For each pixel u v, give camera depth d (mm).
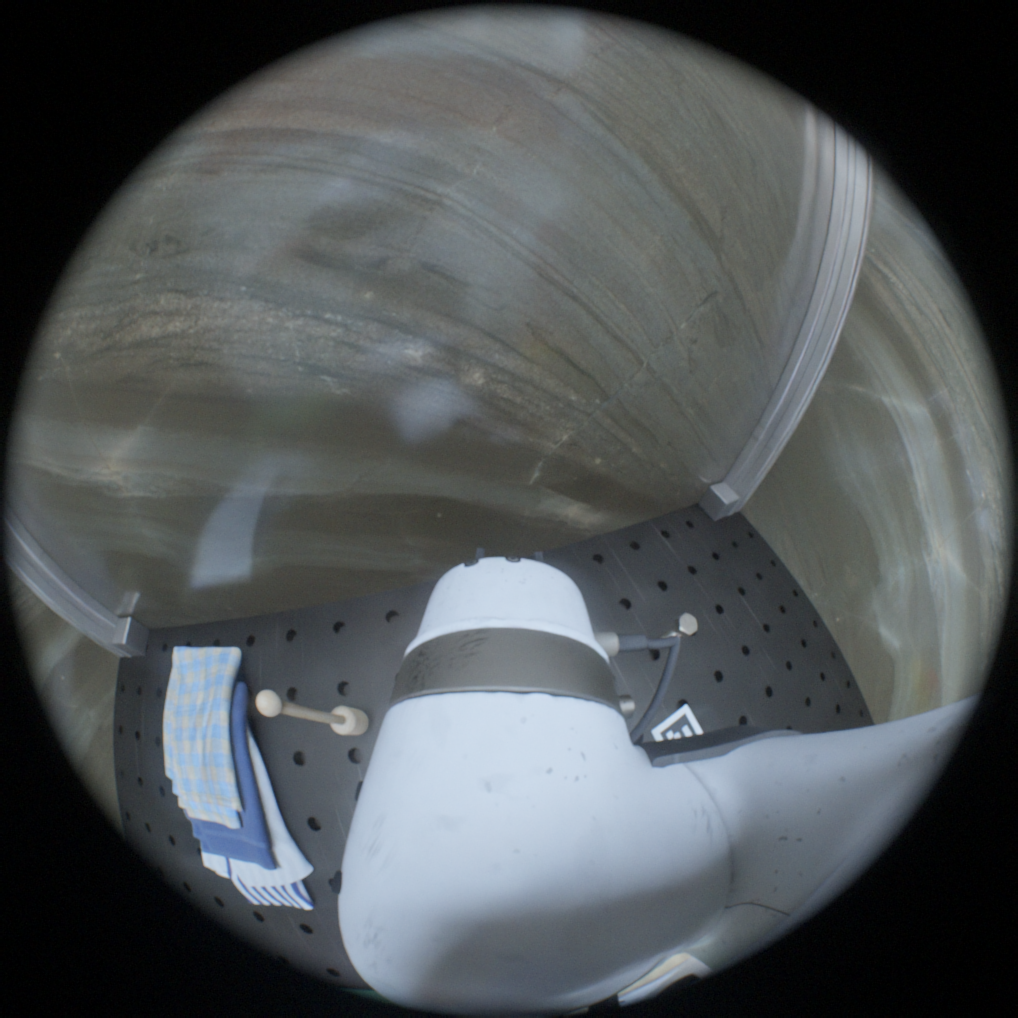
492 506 202
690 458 253
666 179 63
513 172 59
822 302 120
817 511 219
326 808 99
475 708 50
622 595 245
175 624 152
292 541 155
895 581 109
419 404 128
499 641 67
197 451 87
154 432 65
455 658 64
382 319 93
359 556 189
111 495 59
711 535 304
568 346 131
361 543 181
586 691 59
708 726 155
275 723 134
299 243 55
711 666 192
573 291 108
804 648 188
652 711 97
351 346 95
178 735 74
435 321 102
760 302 130
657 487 269
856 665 144
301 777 110
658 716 167
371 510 164
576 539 283
